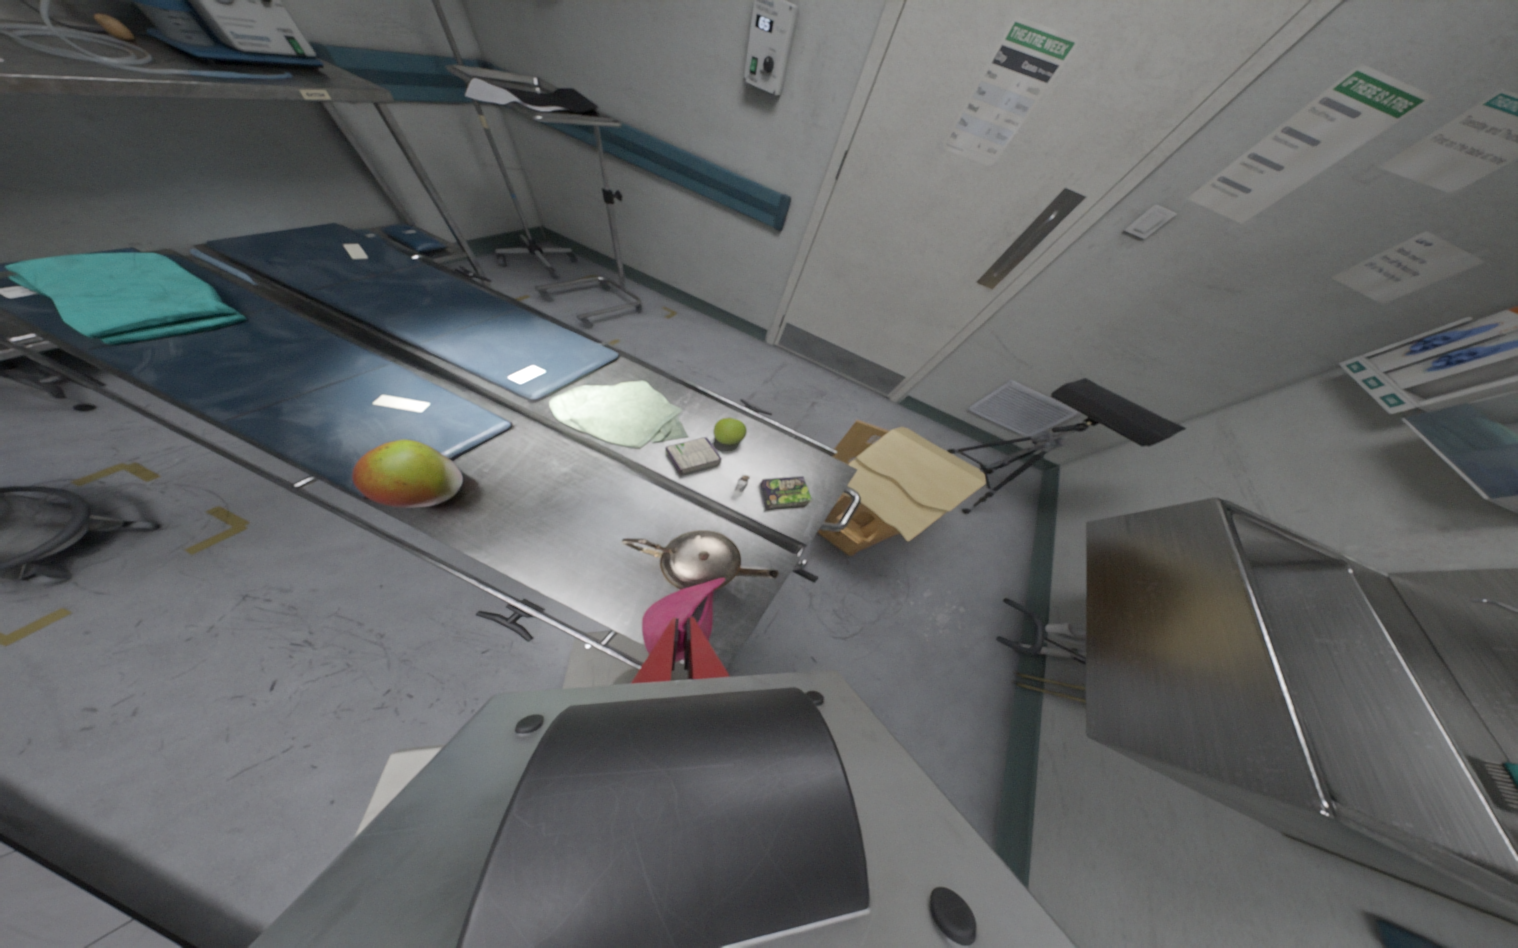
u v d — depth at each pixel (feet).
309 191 4.615
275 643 3.032
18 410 3.543
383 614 3.318
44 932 1.843
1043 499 6.503
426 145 5.177
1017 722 4.102
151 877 2.278
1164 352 4.541
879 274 5.230
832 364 7.111
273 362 1.702
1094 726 2.312
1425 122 2.623
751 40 3.661
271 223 4.548
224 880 2.335
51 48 2.678
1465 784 1.752
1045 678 4.213
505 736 0.257
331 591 3.322
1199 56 2.777
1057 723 3.776
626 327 6.536
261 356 1.704
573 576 1.541
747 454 2.172
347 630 3.192
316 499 1.497
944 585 4.993
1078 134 3.354
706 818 0.166
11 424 3.464
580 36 4.340
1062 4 2.836
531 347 2.158
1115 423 3.900
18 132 3.125
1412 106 2.593
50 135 3.230
